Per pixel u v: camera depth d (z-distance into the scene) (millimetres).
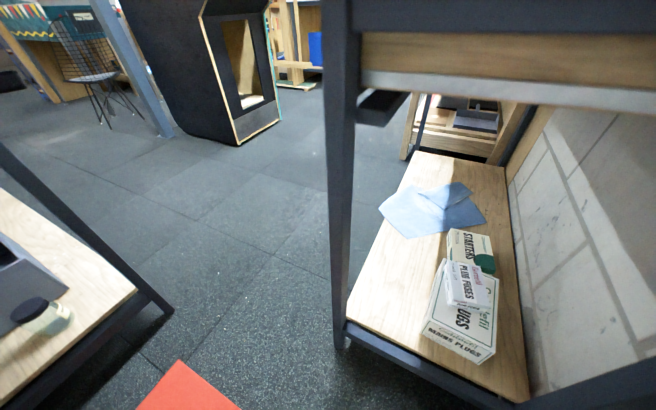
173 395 658
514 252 801
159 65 1646
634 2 129
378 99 290
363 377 681
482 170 1164
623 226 415
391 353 587
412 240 839
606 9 134
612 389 319
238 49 1909
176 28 1384
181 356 736
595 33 141
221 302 867
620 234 416
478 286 562
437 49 222
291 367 705
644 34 134
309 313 826
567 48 185
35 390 552
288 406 636
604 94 187
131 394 667
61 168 1653
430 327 562
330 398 647
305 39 3125
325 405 636
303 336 769
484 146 1333
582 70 188
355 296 685
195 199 1339
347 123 255
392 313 645
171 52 1518
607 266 422
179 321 819
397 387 661
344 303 555
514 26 154
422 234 855
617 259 407
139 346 761
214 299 876
